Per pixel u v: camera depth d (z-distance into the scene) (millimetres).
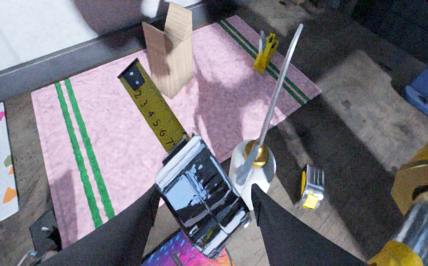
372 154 487
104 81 551
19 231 359
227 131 490
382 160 480
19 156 431
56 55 521
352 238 387
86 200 388
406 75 649
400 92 606
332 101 570
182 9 469
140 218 112
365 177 455
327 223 398
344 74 633
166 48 436
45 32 498
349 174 456
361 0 1931
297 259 87
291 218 112
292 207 410
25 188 398
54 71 536
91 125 476
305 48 691
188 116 506
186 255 353
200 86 562
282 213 117
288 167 456
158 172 140
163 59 457
